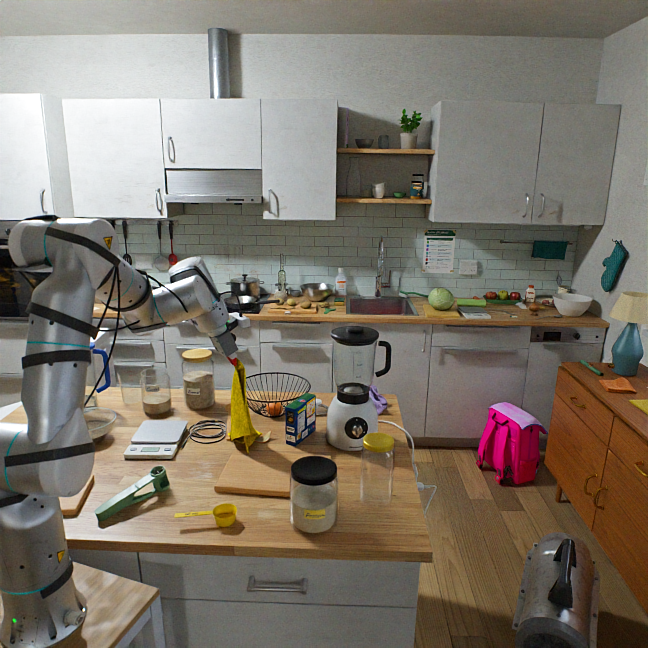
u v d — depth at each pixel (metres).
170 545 1.215
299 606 1.278
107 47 3.315
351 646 1.309
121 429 1.748
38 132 2.920
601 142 3.054
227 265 3.681
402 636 1.295
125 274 1.141
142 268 3.683
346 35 3.254
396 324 3.170
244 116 3.079
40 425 0.875
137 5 2.709
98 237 0.944
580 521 2.720
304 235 3.605
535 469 3.040
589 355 3.186
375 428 1.643
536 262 3.605
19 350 3.298
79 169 3.195
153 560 1.253
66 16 2.898
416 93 3.336
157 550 1.220
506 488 3.008
